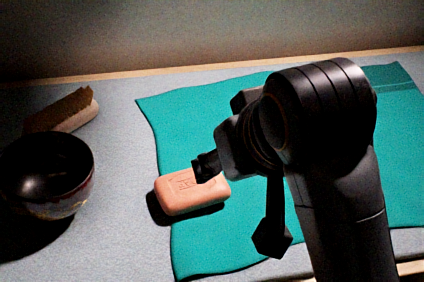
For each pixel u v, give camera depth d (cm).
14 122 89.7
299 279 75.5
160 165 85.4
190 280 72.8
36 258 73.3
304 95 39.9
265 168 50.0
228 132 50.8
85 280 71.7
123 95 95.9
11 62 96.1
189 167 85.7
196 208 78.7
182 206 77.5
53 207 71.1
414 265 78.3
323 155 42.0
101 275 72.3
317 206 41.4
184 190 78.8
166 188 79.0
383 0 105.4
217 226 78.7
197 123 92.2
